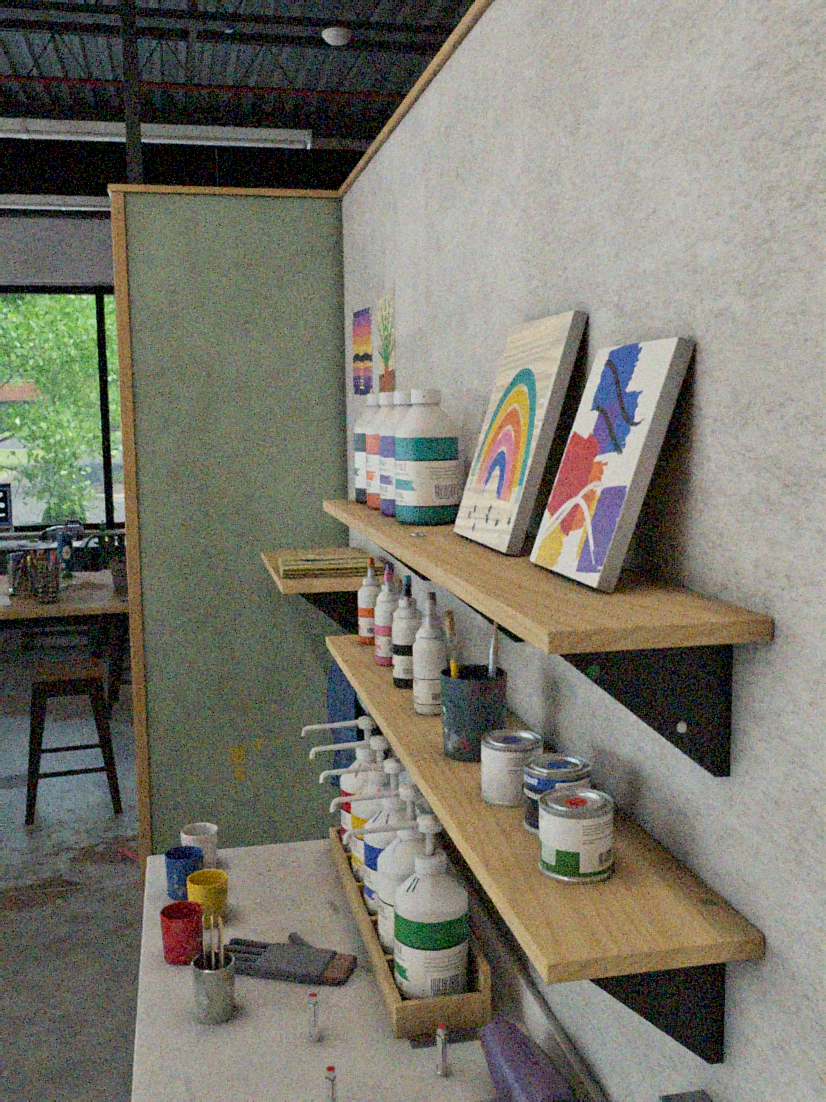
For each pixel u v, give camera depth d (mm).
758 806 942
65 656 8135
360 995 1672
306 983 1709
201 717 3160
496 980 1711
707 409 1005
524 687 1581
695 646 966
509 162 1558
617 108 1179
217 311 3038
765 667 921
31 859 4415
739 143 931
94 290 8338
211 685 3156
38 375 15562
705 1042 1015
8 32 6213
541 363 1345
